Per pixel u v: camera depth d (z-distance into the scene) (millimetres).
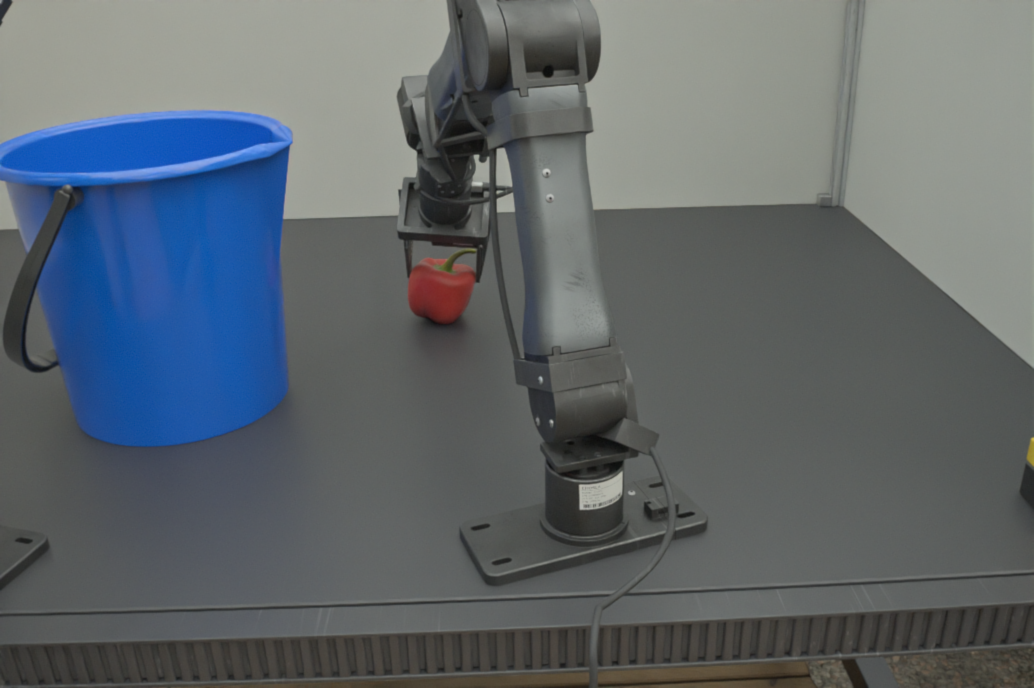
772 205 1597
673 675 1727
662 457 882
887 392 988
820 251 1386
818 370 1037
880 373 1028
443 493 836
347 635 680
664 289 1261
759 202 1598
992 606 693
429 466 876
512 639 692
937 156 1239
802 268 1323
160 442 915
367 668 697
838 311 1184
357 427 944
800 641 699
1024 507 796
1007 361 1047
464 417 958
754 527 781
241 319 908
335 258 1398
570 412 716
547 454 744
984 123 1114
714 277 1298
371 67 1488
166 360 879
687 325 1154
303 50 1473
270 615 699
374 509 815
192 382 898
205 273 864
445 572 736
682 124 1541
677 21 1477
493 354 1090
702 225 1505
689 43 1491
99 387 893
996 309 1104
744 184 1585
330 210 1576
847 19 1478
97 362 880
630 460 879
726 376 1029
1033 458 790
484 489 840
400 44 1476
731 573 728
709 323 1158
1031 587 707
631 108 1528
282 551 764
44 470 880
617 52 1493
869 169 1468
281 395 995
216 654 684
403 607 705
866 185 1483
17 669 686
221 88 1491
